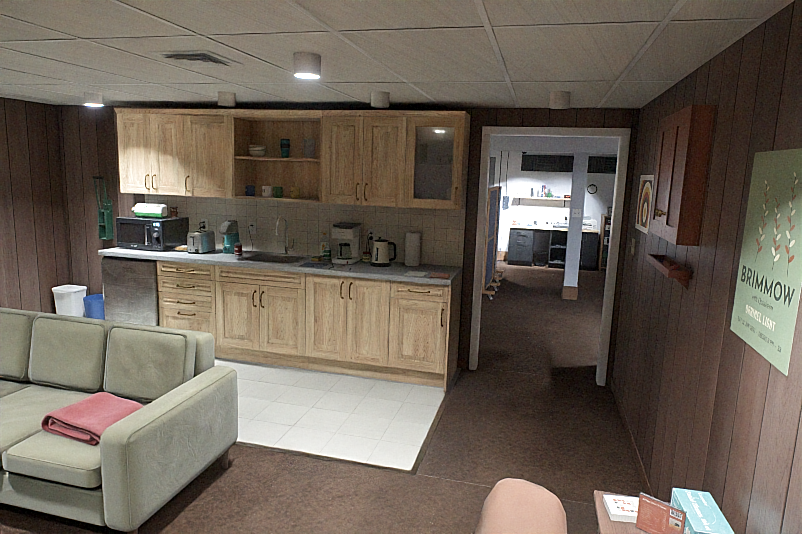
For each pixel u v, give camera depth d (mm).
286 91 3901
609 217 9687
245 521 2616
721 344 1976
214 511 2683
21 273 5198
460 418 3795
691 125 2281
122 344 2884
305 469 3085
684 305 2501
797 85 1526
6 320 3101
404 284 4189
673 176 2535
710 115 2258
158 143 4855
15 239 5115
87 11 1982
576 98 3742
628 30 1990
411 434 3539
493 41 2207
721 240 2062
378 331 4310
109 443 2228
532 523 1075
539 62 2600
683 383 2424
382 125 4310
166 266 4719
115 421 2511
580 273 9678
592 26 1954
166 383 2825
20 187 5123
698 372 2217
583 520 2715
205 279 4633
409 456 3266
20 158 5102
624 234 4279
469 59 2584
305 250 4987
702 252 2287
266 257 4966
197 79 3492
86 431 2447
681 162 2407
